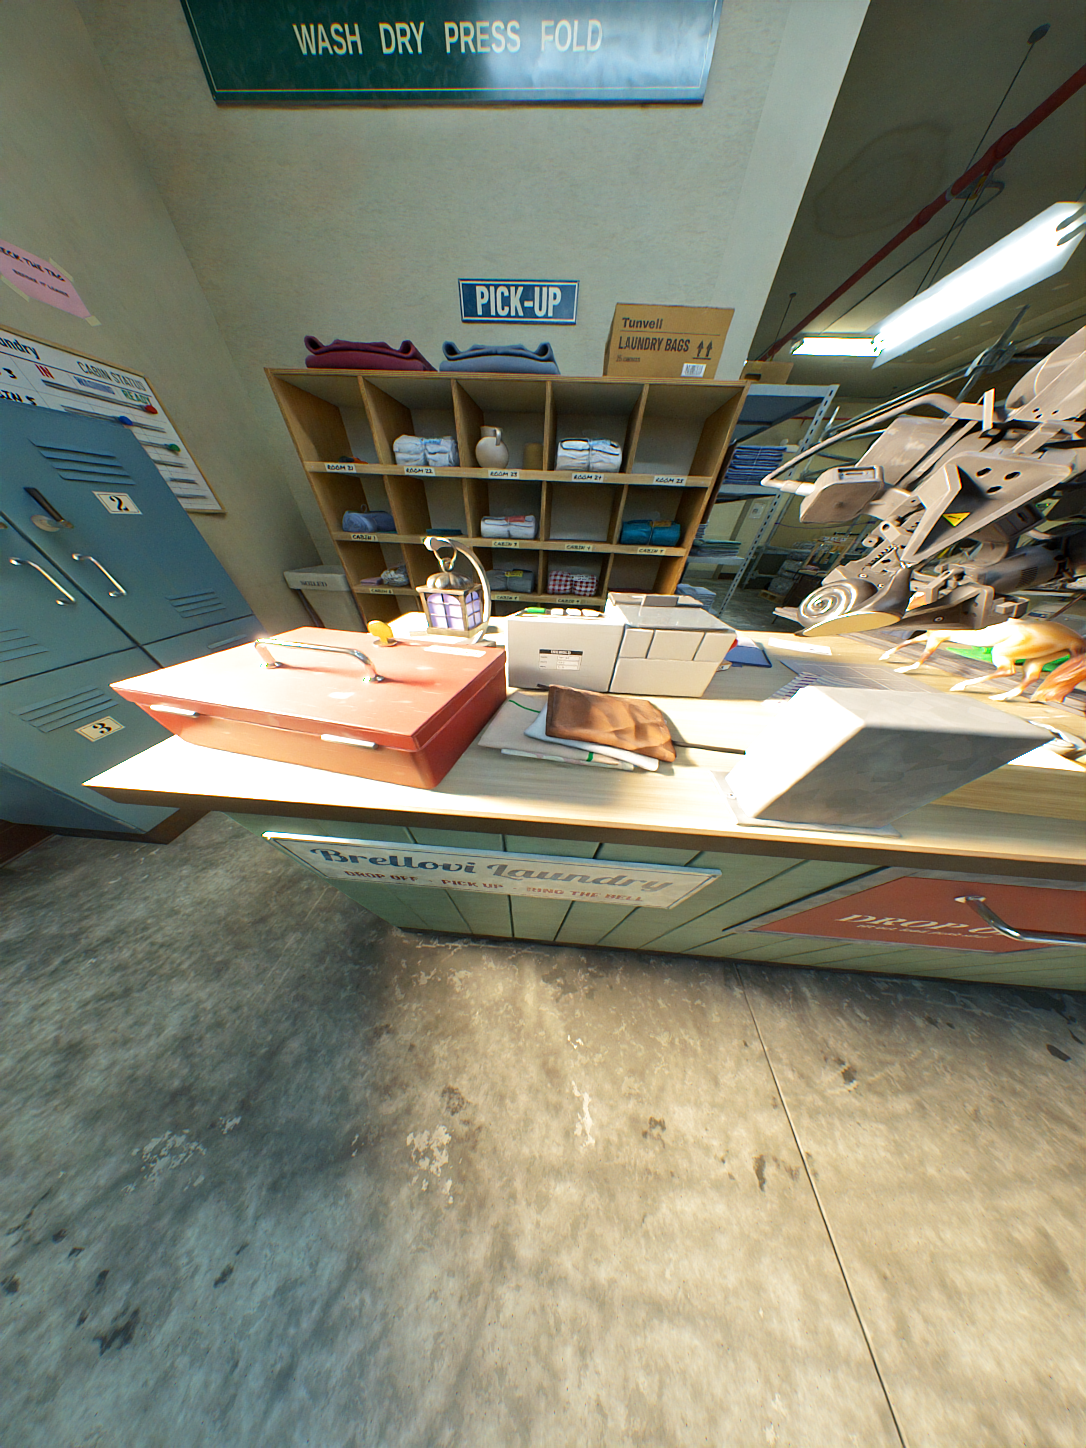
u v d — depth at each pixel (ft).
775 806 0.719
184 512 3.057
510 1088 2.021
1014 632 1.271
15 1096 1.920
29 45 2.768
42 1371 1.317
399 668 0.923
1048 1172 1.828
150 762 0.871
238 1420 1.259
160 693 0.751
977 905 1.071
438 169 3.429
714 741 1.060
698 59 2.928
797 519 20.139
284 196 3.615
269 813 0.835
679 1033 2.271
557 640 1.134
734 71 2.970
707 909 1.487
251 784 0.815
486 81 3.067
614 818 0.766
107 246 3.328
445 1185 1.719
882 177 6.027
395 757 0.725
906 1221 1.680
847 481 0.893
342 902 2.947
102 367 3.361
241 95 3.202
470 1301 1.467
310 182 3.540
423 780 0.780
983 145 5.471
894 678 1.569
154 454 3.847
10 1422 1.242
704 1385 1.341
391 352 3.706
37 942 2.591
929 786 0.622
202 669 0.867
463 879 1.360
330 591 5.888
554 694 1.181
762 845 0.753
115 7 2.969
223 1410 1.272
